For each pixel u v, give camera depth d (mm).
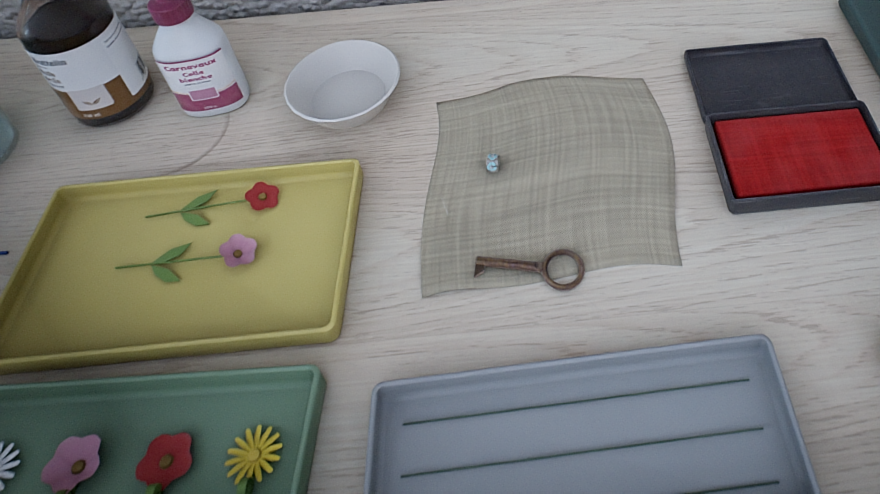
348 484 374
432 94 571
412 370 415
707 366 405
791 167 488
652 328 426
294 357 423
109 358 419
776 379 390
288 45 621
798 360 408
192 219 491
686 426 383
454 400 399
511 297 444
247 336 417
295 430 391
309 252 470
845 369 404
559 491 364
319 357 423
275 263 465
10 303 448
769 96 549
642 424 385
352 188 490
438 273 456
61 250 480
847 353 410
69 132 560
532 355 418
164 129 558
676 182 500
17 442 393
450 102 563
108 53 532
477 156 523
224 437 390
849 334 418
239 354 426
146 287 457
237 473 377
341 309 435
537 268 451
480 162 519
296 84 563
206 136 551
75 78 526
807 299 434
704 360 408
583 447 378
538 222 478
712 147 510
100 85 537
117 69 542
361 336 431
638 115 545
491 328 430
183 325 438
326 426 395
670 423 385
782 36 600
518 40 612
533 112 551
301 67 572
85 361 419
